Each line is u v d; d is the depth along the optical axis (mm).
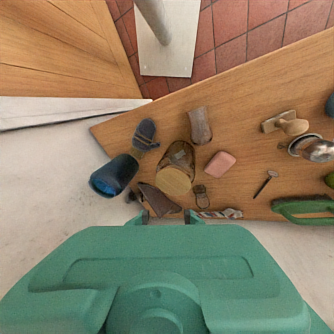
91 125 399
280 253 357
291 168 297
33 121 247
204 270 75
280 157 287
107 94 574
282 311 54
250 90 223
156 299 56
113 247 91
